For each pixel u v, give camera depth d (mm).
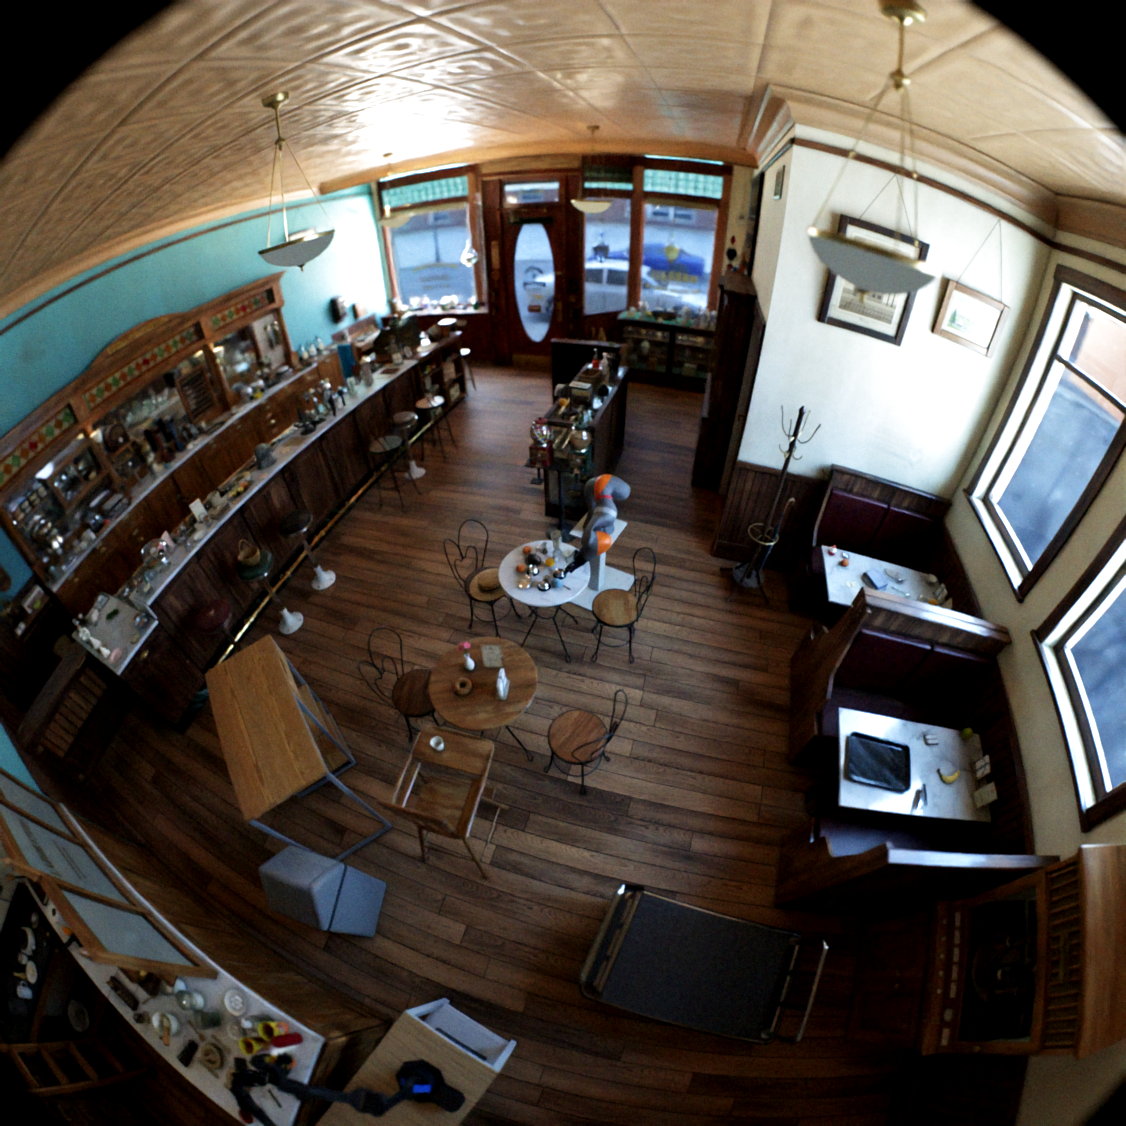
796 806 2721
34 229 819
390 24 683
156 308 3399
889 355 2438
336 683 3360
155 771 2717
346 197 5392
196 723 3043
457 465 5330
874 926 1998
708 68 1242
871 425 2864
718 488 4917
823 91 1192
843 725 2299
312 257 1781
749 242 4084
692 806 2770
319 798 2749
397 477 5208
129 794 2545
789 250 2187
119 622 2565
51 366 2379
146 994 1077
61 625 3271
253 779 1848
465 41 961
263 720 2062
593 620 3774
